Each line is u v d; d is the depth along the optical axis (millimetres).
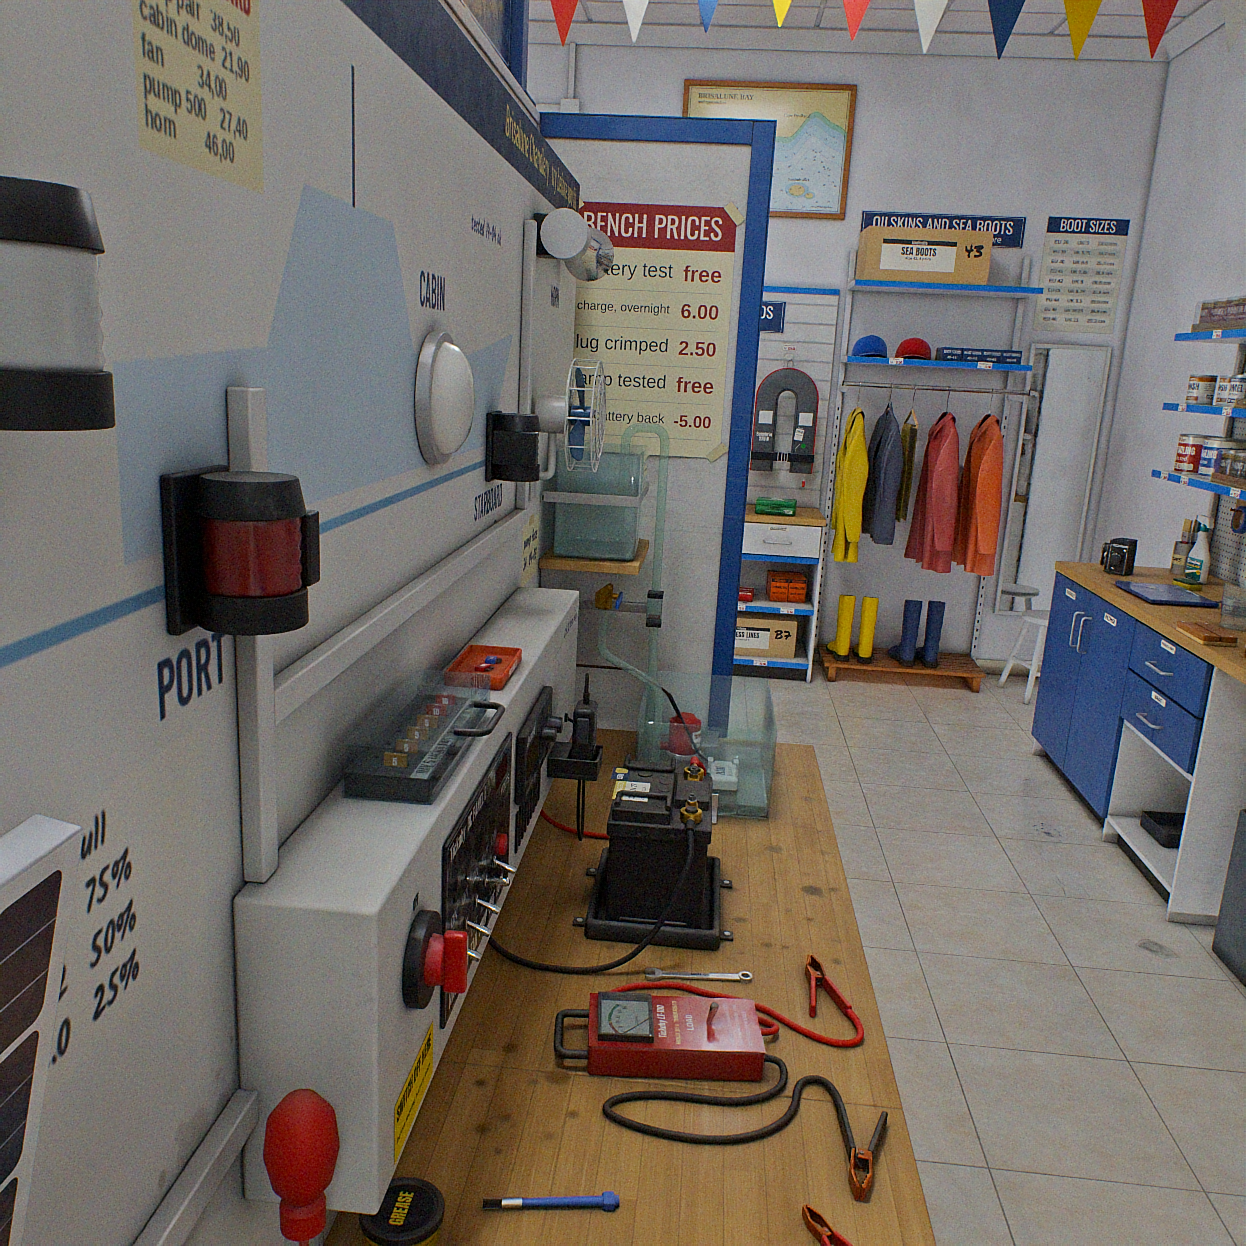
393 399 1002
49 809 509
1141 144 5600
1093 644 4252
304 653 823
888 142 5710
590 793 2035
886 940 3268
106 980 571
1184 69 5304
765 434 5911
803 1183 1085
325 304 815
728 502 2315
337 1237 989
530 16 5590
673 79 5735
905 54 5604
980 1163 2357
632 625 2405
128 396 552
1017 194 5710
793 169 5775
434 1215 983
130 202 541
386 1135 778
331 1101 749
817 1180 1090
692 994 1402
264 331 710
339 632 891
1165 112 5502
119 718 566
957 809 4294
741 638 5976
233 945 731
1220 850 3401
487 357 1393
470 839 983
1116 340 5834
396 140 956
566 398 1662
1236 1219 2235
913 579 6240
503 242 1440
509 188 1453
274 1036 741
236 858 726
